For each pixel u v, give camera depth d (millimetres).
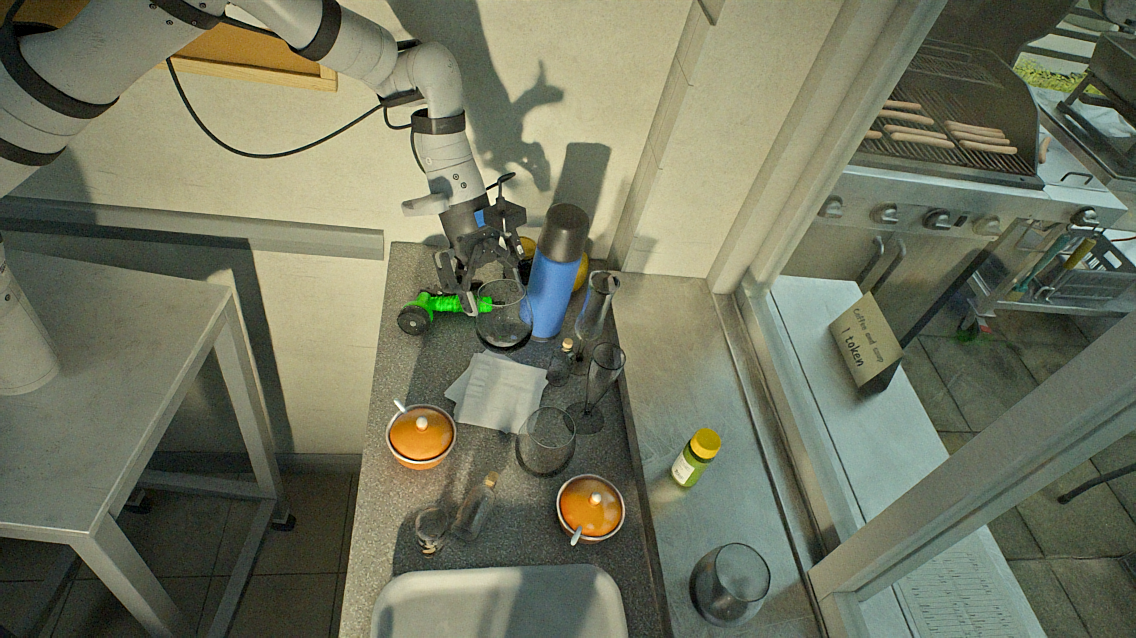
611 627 845
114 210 1111
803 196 1035
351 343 1458
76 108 609
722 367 1119
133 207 1124
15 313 810
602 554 915
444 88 822
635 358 1090
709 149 1043
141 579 941
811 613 856
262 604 1593
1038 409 570
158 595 1006
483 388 1045
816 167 1005
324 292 1329
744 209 1126
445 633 800
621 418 1080
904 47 851
